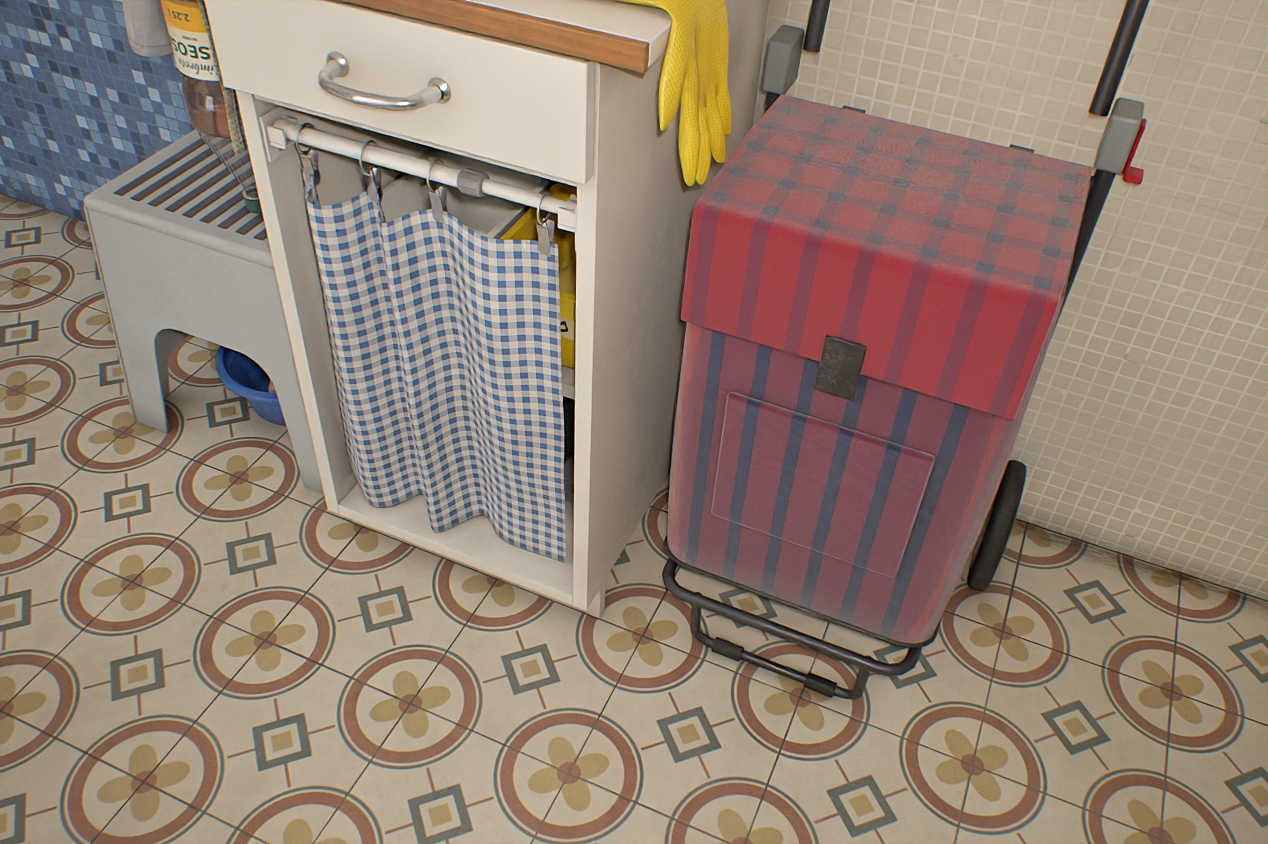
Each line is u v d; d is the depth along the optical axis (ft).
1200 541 4.488
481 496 4.151
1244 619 4.447
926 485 3.258
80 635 4.121
